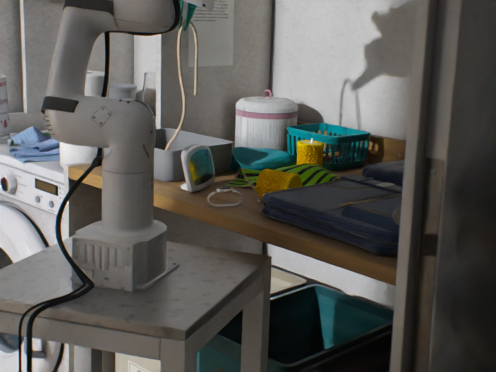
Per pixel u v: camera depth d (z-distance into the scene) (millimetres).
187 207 1579
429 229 802
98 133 1254
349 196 1514
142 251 1253
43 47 2457
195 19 2046
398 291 822
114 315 1155
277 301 1961
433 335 817
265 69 2255
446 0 759
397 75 1978
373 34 2013
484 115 86
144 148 1262
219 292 1257
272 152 1937
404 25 1947
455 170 793
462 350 90
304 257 2268
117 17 1307
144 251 1253
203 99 2111
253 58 2215
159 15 1296
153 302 1207
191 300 1221
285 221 1460
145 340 1138
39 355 1998
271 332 1963
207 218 1541
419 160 792
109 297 1220
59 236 1260
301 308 2032
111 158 1260
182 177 1760
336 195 1518
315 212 1404
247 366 1456
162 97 2013
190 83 2070
